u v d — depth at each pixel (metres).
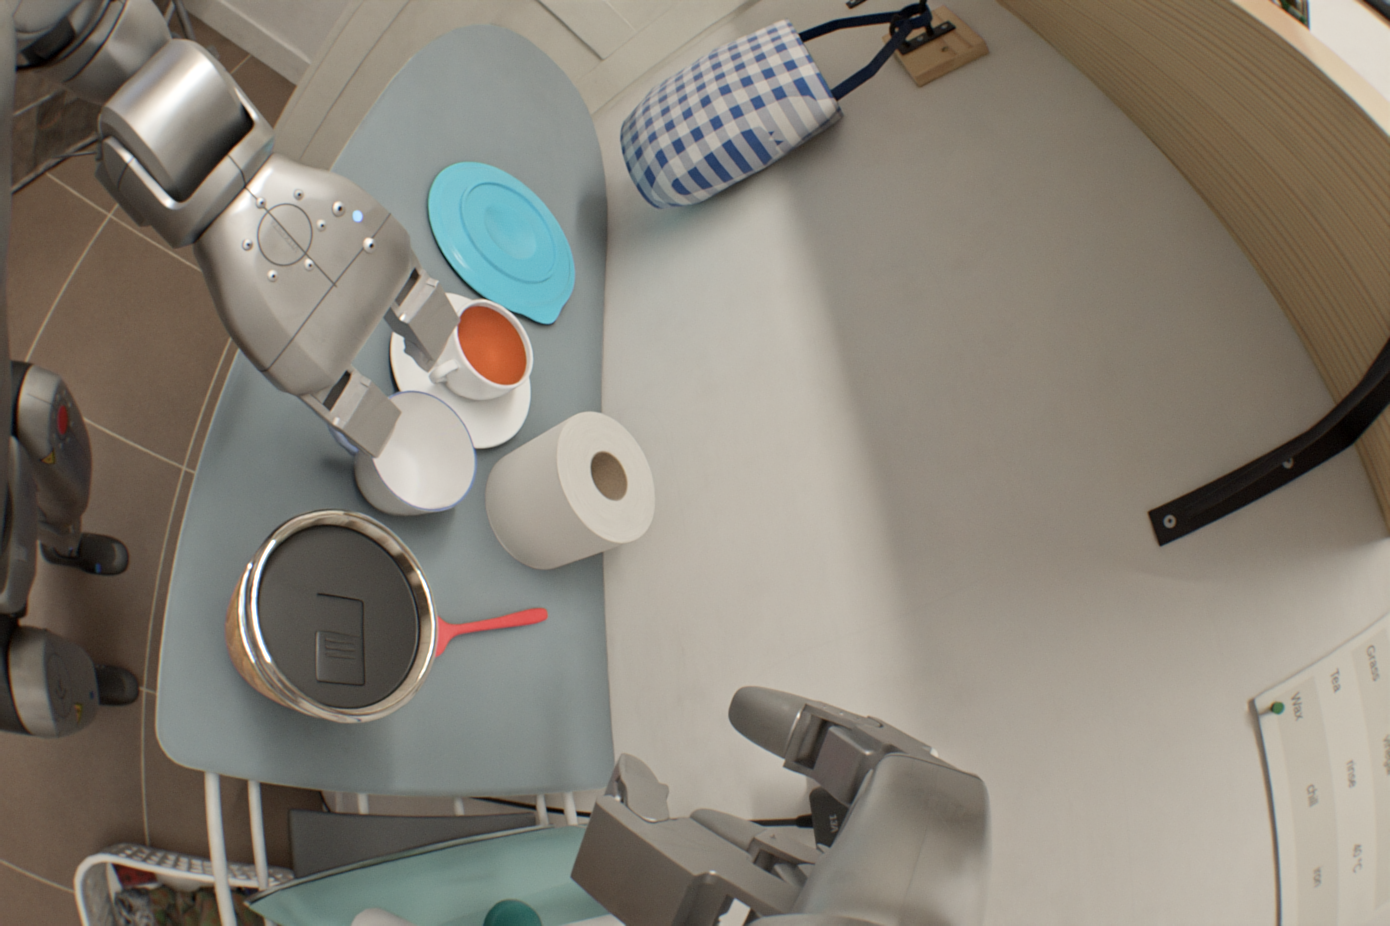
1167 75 0.280
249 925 0.387
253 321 0.158
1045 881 0.229
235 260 0.147
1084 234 0.385
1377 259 0.143
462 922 0.207
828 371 0.483
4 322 0.104
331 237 0.179
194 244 0.140
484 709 0.363
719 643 0.439
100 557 0.533
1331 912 0.089
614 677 0.485
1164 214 0.346
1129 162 0.377
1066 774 0.257
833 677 0.374
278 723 0.232
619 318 0.698
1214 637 0.237
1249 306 0.285
